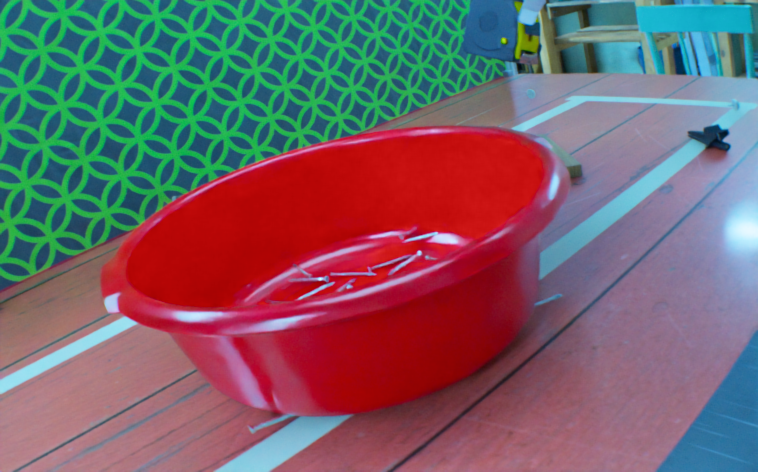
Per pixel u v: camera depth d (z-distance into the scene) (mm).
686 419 383
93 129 963
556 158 501
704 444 306
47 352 686
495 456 401
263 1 1108
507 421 431
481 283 424
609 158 868
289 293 684
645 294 534
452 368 450
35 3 854
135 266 540
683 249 589
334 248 737
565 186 459
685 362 437
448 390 479
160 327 411
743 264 535
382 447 435
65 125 932
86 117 952
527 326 535
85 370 629
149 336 671
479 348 455
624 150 886
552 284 589
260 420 494
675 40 2316
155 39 996
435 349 432
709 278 530
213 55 1070
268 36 1131
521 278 463
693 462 297
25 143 897
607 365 459
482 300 433
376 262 703
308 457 441
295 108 1201
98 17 925
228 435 484
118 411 545
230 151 1131
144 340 665
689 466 295
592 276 585
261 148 1171
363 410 455
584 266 606
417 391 450
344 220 732
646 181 764
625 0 3458
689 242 598
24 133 893
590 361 469
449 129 648
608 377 446
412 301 373
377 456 428
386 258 706
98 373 618
